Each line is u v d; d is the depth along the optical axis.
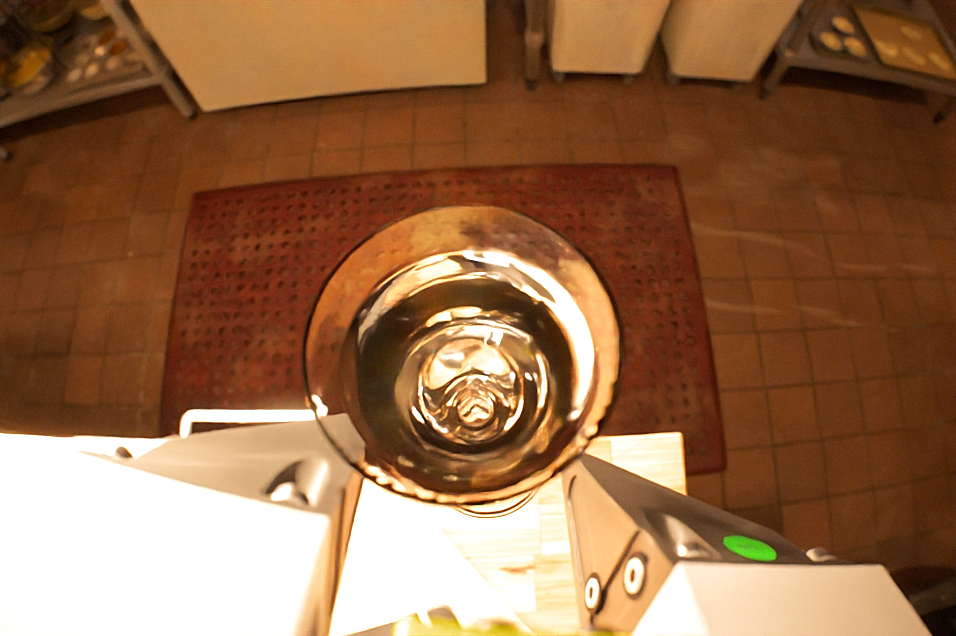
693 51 1.383
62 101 1.349
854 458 1.252
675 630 0.063
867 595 0.065
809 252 1.429
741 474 1.250
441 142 1.538
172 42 1.233
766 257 1.424
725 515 0.095
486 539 0.387
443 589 0.366
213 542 0.053
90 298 1.408
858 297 1.387
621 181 1.494
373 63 1.428
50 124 1.631
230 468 0.072
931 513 1.195
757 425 1.285
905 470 1.235
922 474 1.230
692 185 1.490
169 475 0.063
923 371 1.318
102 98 1.651
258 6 1.170
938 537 1.174
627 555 0.085
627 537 0.085
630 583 0.078
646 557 0.077
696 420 1.279
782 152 1.532
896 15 1.447
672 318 1.357
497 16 1.701
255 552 0.053
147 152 1.560
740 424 1.287
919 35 1.407
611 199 1.460
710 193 1.483
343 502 0.079
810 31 1.368
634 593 0.076
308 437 0.096
